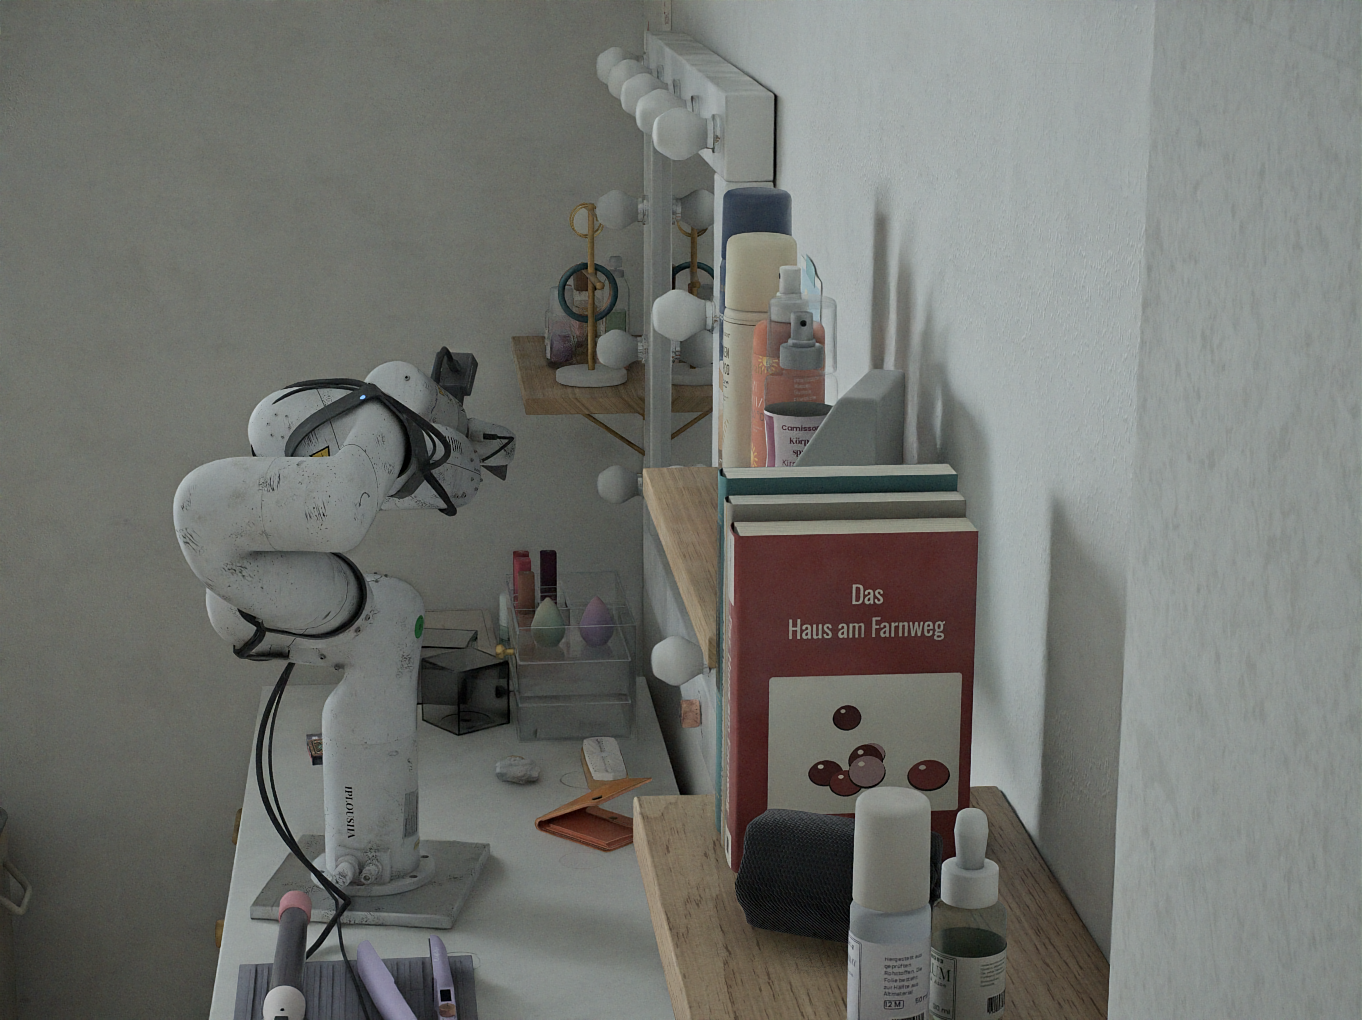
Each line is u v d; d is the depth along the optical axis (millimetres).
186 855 3753
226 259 3557
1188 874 455
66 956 3771
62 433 3592
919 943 1127
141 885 3757
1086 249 1267
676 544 1739
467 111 3542
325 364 3604
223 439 3615
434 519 3671
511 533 3687
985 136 1482
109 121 3499
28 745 3691
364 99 3525
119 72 3485
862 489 1363
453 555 3686
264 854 2847
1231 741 429
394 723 2679
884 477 1363
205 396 3599
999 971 1164
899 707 1337
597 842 2867
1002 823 1420
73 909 3755
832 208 2015
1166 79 458
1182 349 452
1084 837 1293
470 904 2716
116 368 3578
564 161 3570
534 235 3590
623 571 3716
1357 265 368
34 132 3493
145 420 3599
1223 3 426
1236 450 424
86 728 3694
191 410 3601
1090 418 1266
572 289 3349
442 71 3526
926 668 1334
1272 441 406
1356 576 371
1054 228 1329
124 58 3482
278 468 2392
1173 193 455
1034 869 1357
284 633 2537
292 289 3576
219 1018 2453
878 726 1339
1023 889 1332
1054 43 1322
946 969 1161
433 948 2519
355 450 2405
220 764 3725
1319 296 384
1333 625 381
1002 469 1456
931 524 1331
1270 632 409
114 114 3497
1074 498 1299
